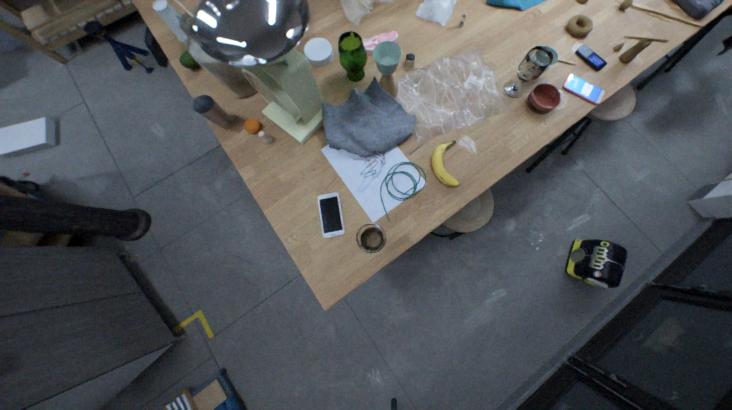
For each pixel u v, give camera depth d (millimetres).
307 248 701
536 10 903
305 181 747
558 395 1172
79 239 1489
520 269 1462
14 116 1678
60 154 1615
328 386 1317
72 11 1620
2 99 1707
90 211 1234
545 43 870
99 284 1171
